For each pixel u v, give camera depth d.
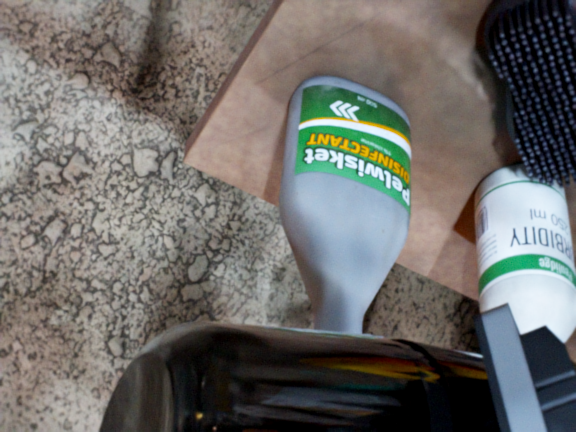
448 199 0.615
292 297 1.203
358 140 0.512
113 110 1.118
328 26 0.512
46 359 1.043
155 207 1.137
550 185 0.570
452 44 0.513
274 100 0.561
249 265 1.177
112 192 1.113
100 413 1.062
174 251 1.140
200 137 0.594
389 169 0.512
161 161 1.148
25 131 1.066
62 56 1.104
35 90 1.082
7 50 1.072
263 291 1.181
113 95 1.125
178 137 1.159
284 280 1.199
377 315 1.261
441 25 0.504
